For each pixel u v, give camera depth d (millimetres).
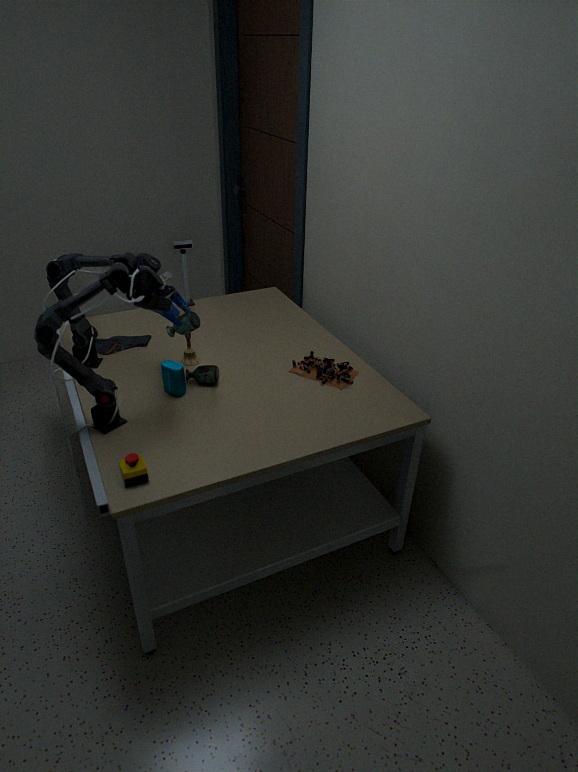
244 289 3796
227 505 2186
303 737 1677
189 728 1691
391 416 1925
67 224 3336
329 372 2148
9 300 3400
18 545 2284
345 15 2001
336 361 2251
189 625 1989
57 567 2194
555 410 1538
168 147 3381
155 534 2049
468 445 1908
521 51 1388
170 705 1748
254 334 2443
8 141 2997
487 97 1514
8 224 3193
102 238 3469
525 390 1621
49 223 3289
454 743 1672
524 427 1656
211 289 3986
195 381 2093
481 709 1760
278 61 2667
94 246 3471
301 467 1764
